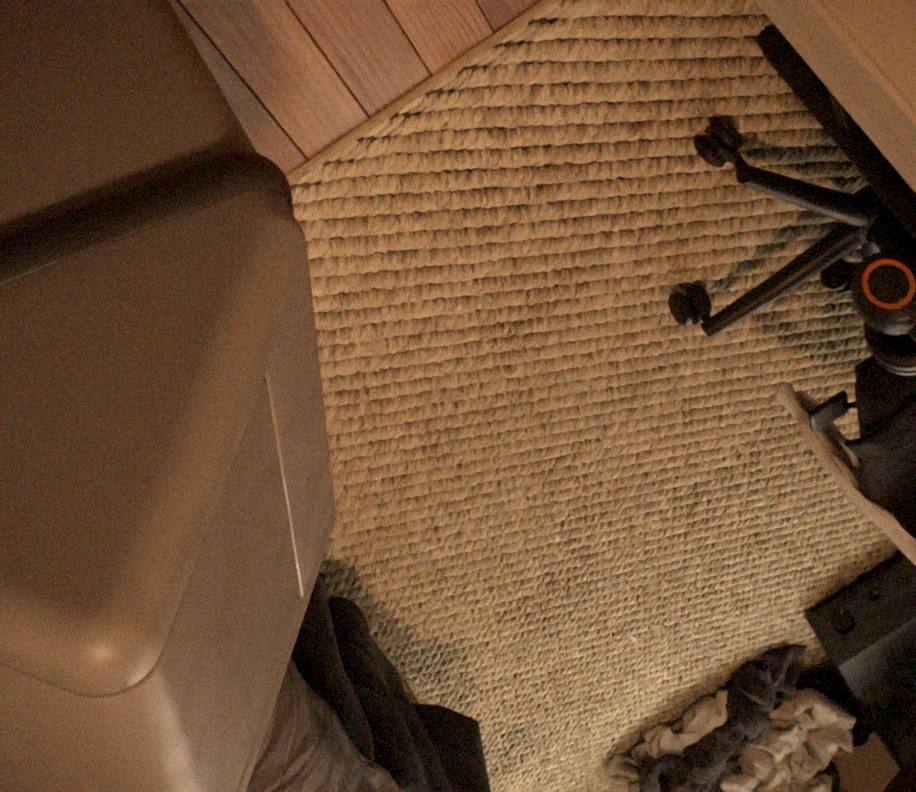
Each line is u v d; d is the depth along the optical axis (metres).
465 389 2.508
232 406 0.898
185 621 0.885
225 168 0.957
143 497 0.853
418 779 2.465
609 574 3.261
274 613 1.088
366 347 2.306
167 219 0.944
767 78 2.267
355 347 2.299
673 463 3.023
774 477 3.297
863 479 2.455
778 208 2.518
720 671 4.014
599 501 2.995
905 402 2.090
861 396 2.087
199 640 0.920
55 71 1.005
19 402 0.883
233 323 0.912
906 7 1.393
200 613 0.911
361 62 1.879
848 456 2.466
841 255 2.439
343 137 1.958
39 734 0.922
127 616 0.823
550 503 2.931
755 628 3.877
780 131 2.382
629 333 2.617
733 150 2.253
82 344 0.902
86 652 0.817
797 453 3.260
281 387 0.982
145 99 0.994
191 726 0.942
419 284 2.250
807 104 2.120
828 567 3.796
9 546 0.838
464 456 2.657
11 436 0.872
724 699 4.025
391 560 2.814
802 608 3.929
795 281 2.455
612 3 1.995
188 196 0.948
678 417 2.895
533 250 2.306
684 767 4.008
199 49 1.753
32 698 0.876
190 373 0.892
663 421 2.877
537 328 2.468
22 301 0.917
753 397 2.968
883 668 4.039
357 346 2.299
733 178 2.409
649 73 2.129
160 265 0.929
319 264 2.121
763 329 2.807
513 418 2.646
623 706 3.884
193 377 0.891
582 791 4.227
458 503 2.768
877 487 2.301
